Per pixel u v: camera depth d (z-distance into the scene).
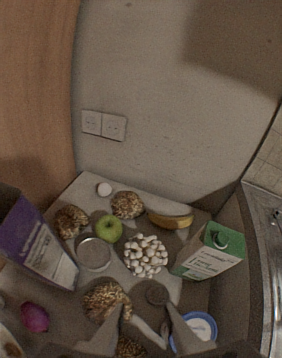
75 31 0.270
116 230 0.346
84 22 0.248
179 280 0.322
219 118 0.345
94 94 0.400
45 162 0.401
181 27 0.225
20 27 0.116
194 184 0.499
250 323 0.135
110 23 0.248
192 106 0.350
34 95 0.265
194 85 0.315
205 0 0.152
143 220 0.456
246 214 0.333
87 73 0.360
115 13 0.225
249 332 0.120
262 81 0.240
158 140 0.442
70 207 0.396
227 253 0.202
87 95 0.407
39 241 0.133
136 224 0.440
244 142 0.357
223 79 0.280
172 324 0.068
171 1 0.178
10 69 0.164
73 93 0.412
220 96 0.309
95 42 0.292
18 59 0.168
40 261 0.132
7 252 0.082
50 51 0.233
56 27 0.195
